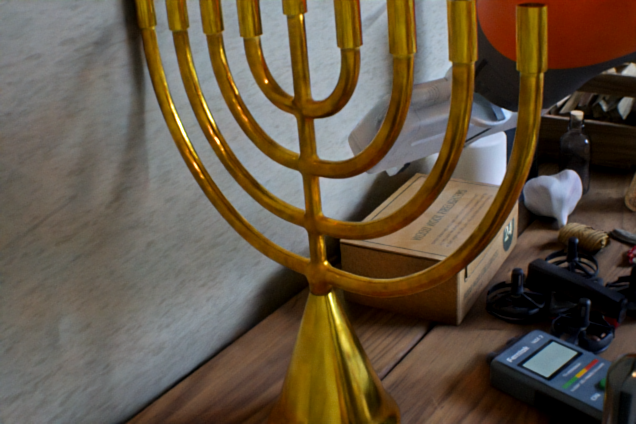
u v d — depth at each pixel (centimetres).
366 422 54.3
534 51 34.9
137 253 60.6
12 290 51.3
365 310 72.7
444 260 44.1
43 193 52.1
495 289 71.4
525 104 36.3
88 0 51.8
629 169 97.9
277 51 70.0
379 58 84.5
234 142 67.7
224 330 71.5
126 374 62.0
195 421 59.7
